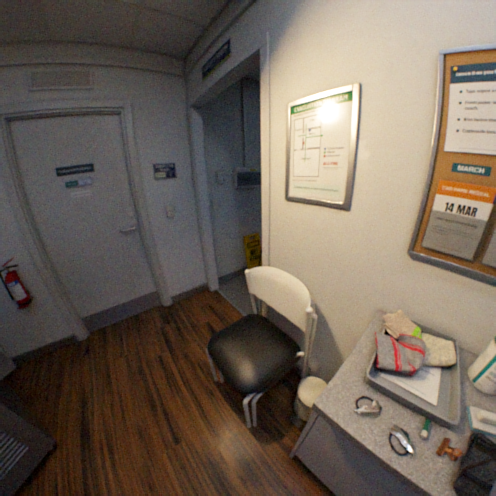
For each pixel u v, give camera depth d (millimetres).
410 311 569
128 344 1453
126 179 1421
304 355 922
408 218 514
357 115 528
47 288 1150
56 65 753
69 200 1166
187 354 1410
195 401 1053
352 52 460
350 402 365
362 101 506
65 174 1091
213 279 2222
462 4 192
